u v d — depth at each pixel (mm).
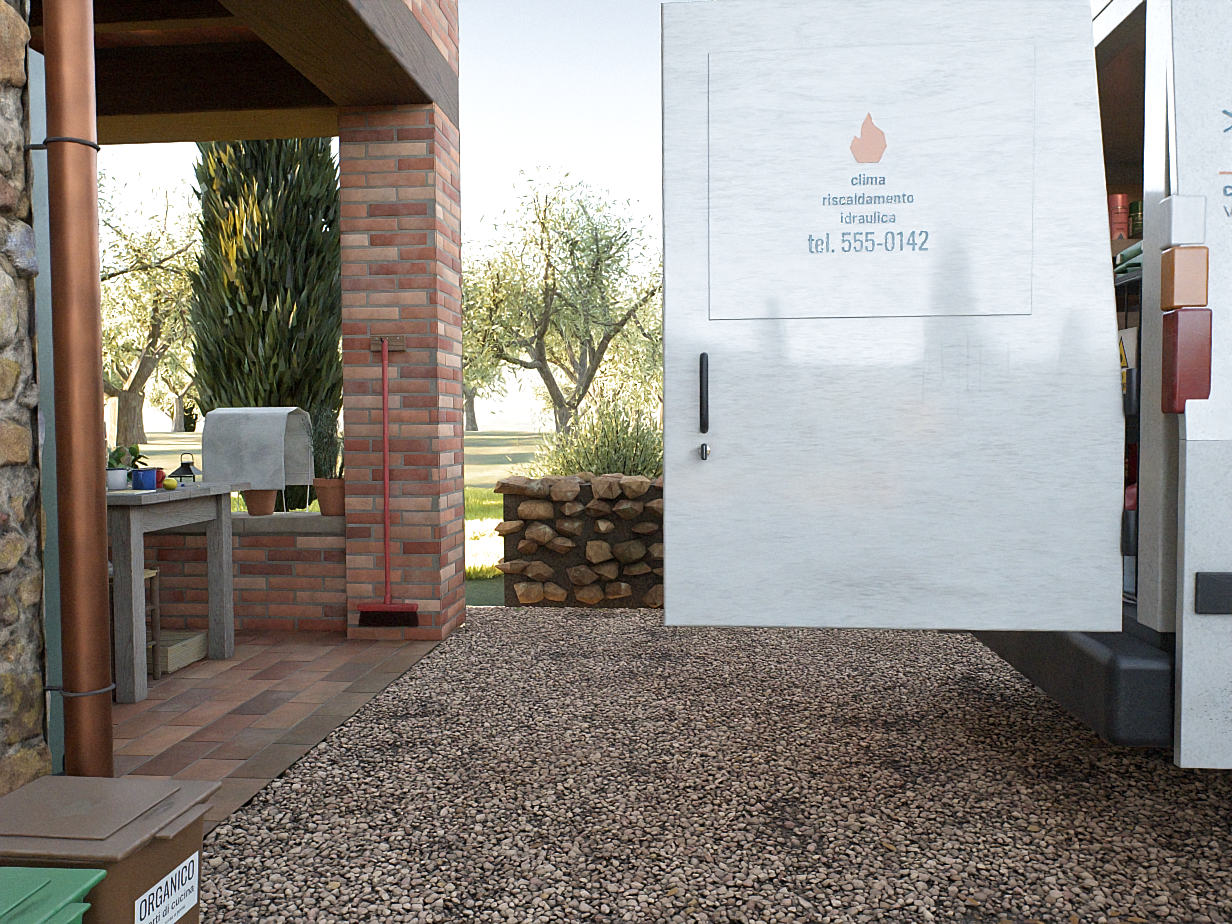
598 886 2042
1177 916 1916
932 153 1904
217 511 4029
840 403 1945
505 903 1962
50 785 1596
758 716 3232
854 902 1959
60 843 1384
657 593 5127
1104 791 2550
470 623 4789
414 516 4377
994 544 1927
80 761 1744
